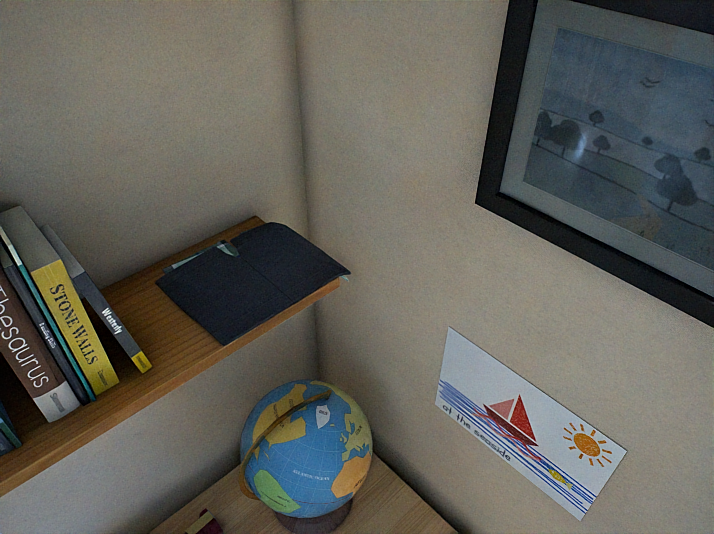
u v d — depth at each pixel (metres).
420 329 0.889
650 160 0.469
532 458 0.817
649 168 0.472
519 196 0.597
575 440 0.725
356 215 0.877
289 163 0.903
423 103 0.656
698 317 0.492
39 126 0.599
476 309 0.758
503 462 0.884
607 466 0.700
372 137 0.757
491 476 0.932
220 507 1.101
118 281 0.775
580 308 0.618
